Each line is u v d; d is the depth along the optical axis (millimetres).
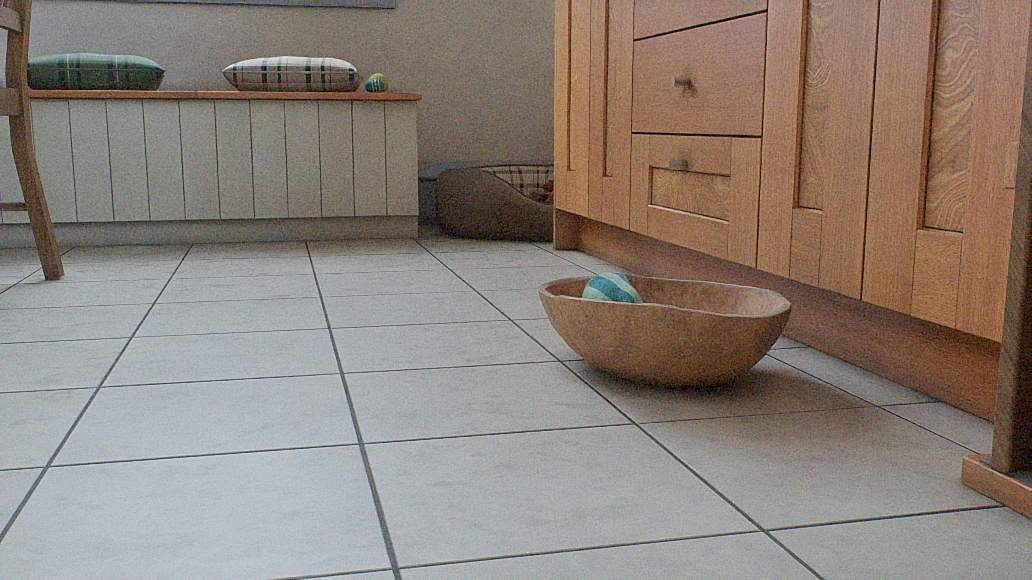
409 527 906
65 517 928
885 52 1293
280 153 3005
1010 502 948
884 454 1107
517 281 2309
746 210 1693
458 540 878
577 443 1144
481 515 934
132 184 2921
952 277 1182
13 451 1113
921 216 1241
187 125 2930
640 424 1215
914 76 1237
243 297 2094
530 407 1288
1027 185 911
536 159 3657
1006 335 945
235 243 3026
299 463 1076
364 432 1183
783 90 1555
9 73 2236
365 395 1343
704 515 935
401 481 1022
